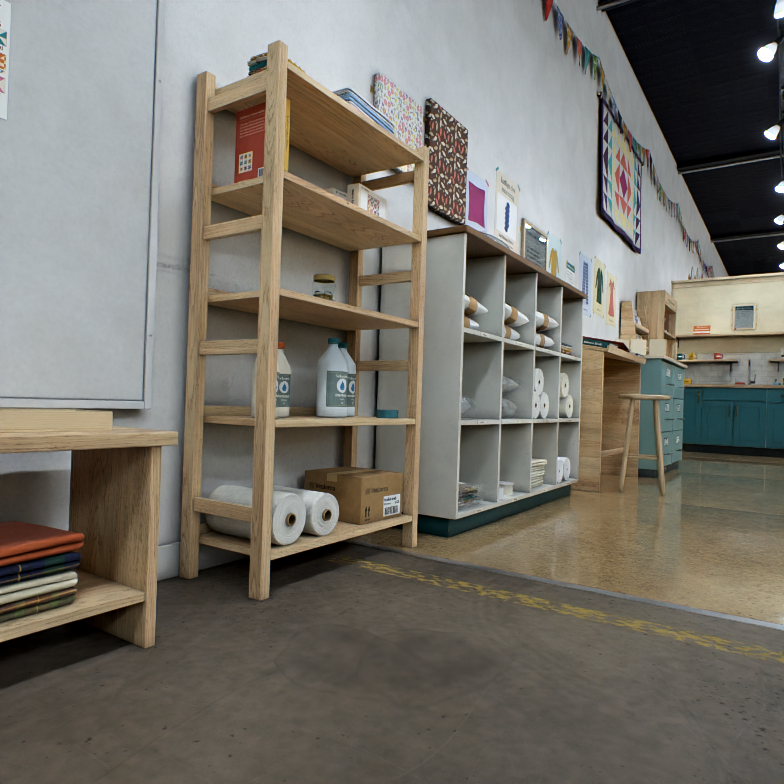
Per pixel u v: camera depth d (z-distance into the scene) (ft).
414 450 7.322
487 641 4.504
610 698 3.680
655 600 5.584
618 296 20.269
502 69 12.030
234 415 6.306
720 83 21.916
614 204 19.195
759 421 25.015
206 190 5.837
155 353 5.655
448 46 10.181
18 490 4.681
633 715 3.485
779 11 11.315
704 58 20.399
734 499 12.329
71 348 4.827
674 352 19.028
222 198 5.977
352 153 7.178
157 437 4.160
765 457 24.553
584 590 5.837
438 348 8.035
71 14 4.766
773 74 21.223
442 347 8.001
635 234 21.768
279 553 5.423
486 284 9.118
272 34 6.805
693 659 4.300
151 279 5.388
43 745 2.999
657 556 7.300
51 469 4.885
